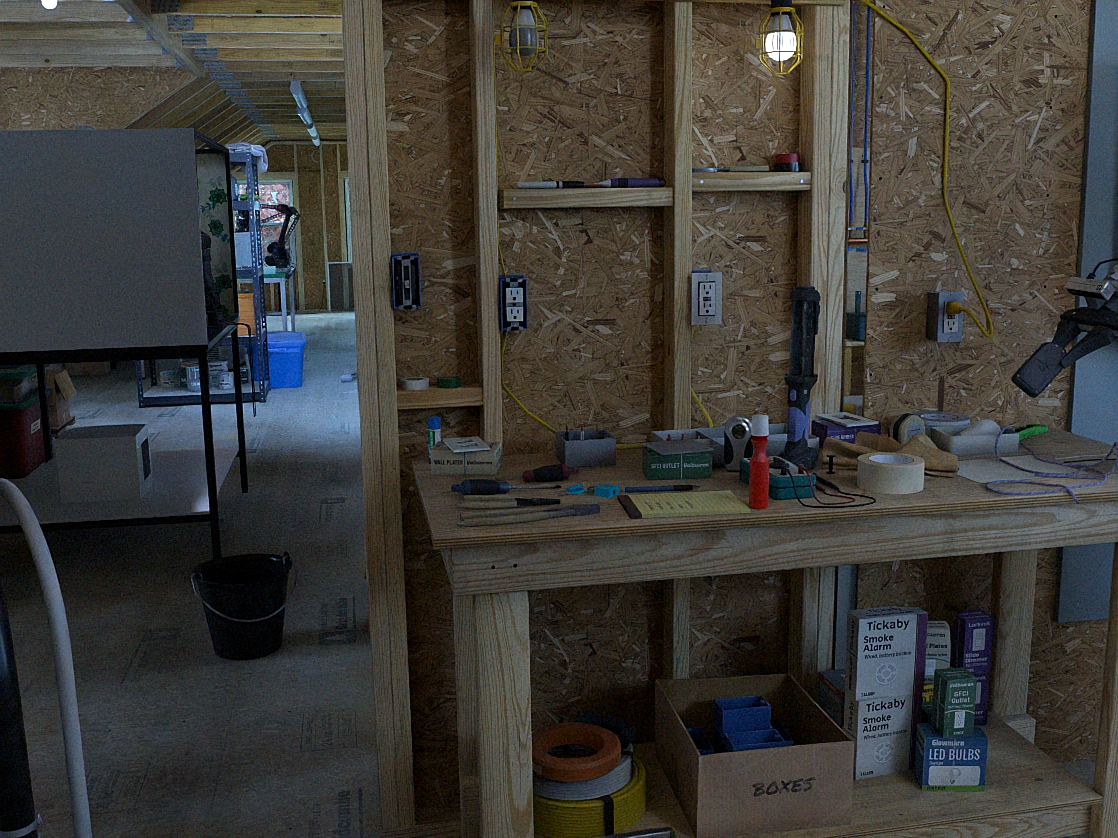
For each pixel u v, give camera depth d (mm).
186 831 2461
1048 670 2637
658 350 2409
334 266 16247
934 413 2413
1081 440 2340
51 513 4318
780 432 2346
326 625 3719
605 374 2396
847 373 5391
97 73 8204
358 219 2168
